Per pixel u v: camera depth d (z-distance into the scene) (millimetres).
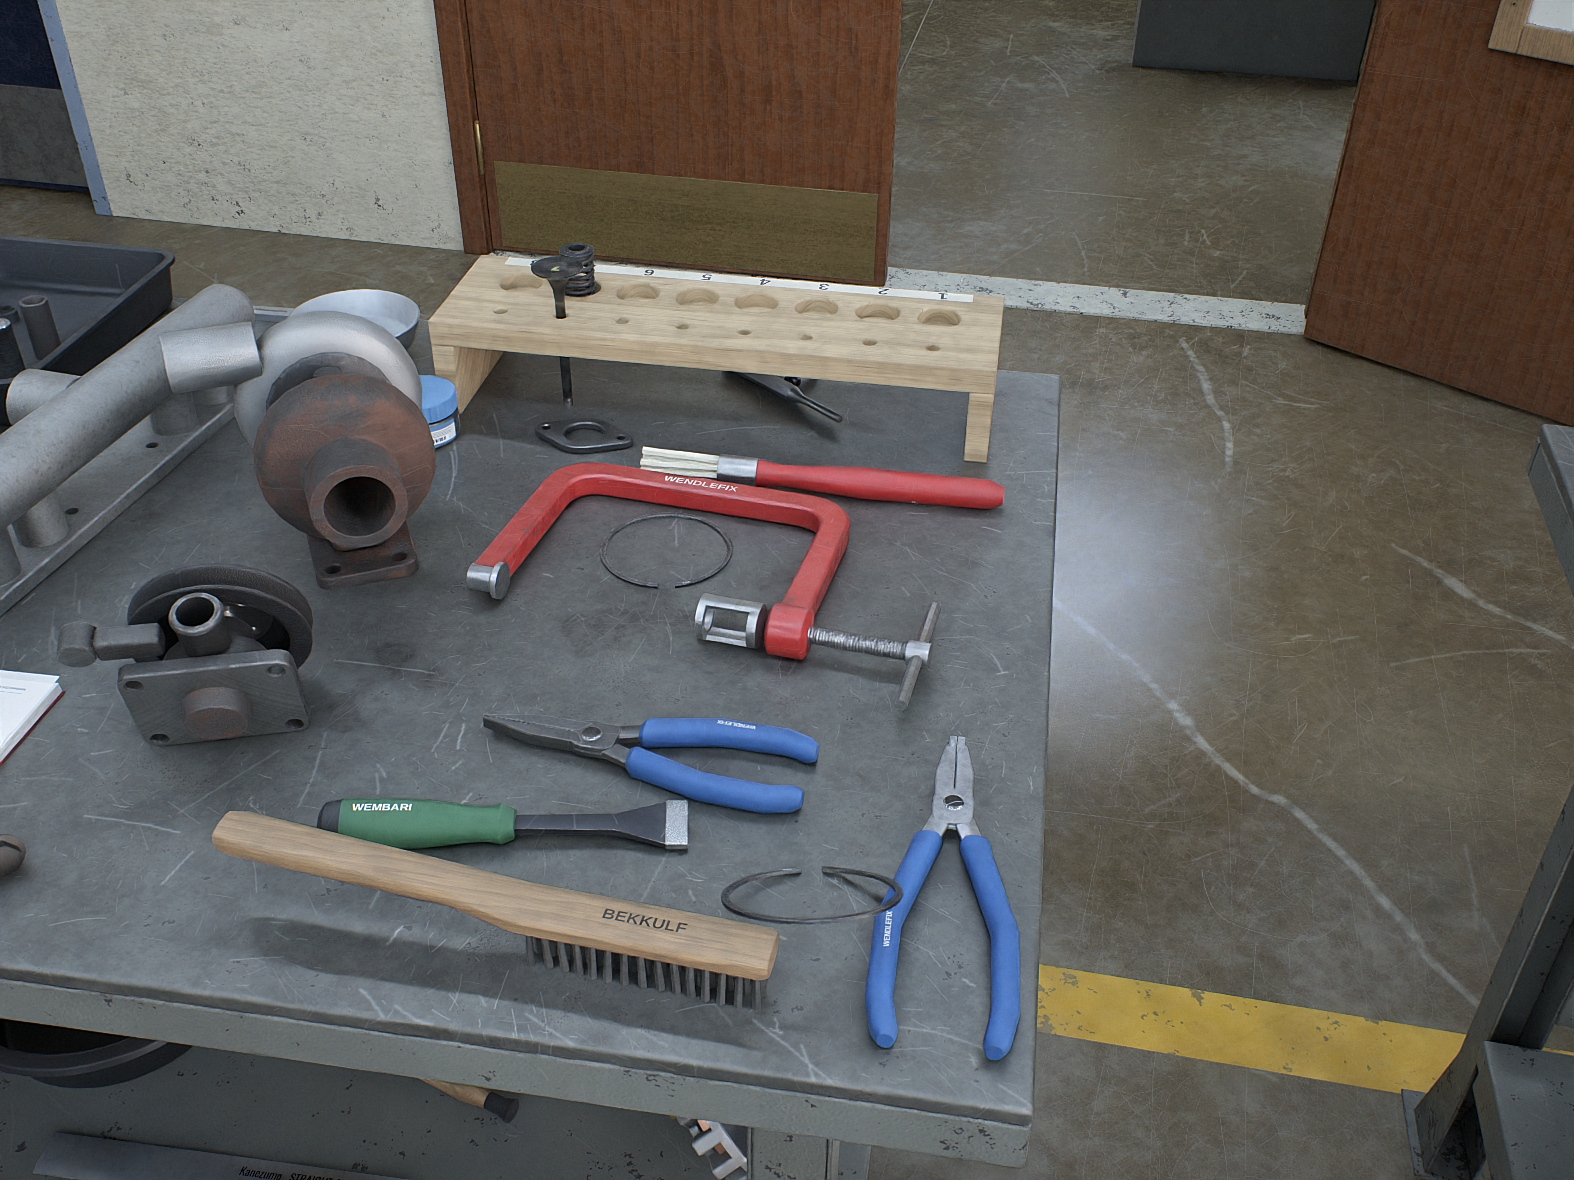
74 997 775
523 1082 757
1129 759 2153
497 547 1033
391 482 952
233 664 855
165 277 1355
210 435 1191
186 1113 1394
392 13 3255
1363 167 2973
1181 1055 1747
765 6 3092
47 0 3391
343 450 951
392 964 772
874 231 3322
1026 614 1019
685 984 764
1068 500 2705
